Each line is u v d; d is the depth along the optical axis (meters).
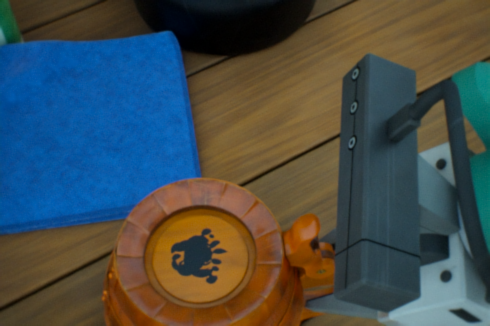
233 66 0.663
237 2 0.618
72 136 0.607
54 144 0.603
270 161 0.610
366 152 0.339
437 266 0.373
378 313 0.405
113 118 0.618
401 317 0.382
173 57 0.654
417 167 0.348
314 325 0.535
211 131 0.625
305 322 0.537
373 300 0.322
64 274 0.554
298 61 0.668
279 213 0.584
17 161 0.593
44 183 0.583
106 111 0.622
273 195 0.593
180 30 0.647
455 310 0.365
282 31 0.662
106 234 0.571
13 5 0.697
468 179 0.303
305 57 0.671
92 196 0.579
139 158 0.597
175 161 0.597
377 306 0.328
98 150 0.601
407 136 0.354
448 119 0.310
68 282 0.549
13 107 0.620
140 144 0.605
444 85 0.315
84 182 0.584
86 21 0.689
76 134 0.608
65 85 0.636
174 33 0.655
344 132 0.365
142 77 0.642
